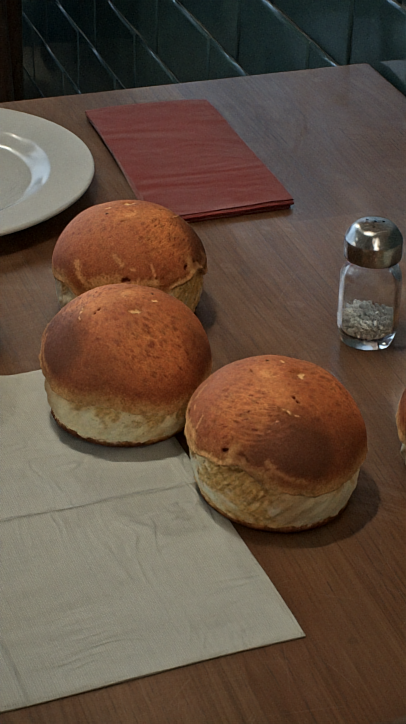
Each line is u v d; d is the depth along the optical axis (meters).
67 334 0.982
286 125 1.415
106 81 2.469
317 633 0.859
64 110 1.435
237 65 1.914
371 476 0.979
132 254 1.074
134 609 0.872
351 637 0.856
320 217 1.267
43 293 1.159
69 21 2.630
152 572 0.898
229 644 0.849
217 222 1.257
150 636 0.853
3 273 1.183
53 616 0.866
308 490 0.909
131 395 0.968
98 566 0.902
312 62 1.690
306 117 1.430
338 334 1.118
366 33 1.552
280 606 0.875
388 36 1.507
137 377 0.967
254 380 0.923
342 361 1.089
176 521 0.937
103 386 0.968
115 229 1.083
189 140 1.363
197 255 1.101
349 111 1.443
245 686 0.824
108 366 0.967
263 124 1.416
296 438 0.903
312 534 0.930
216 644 0.849
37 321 1.126
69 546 0.916
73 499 0.953
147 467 0.981
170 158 1.335
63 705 0.810
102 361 0.968
